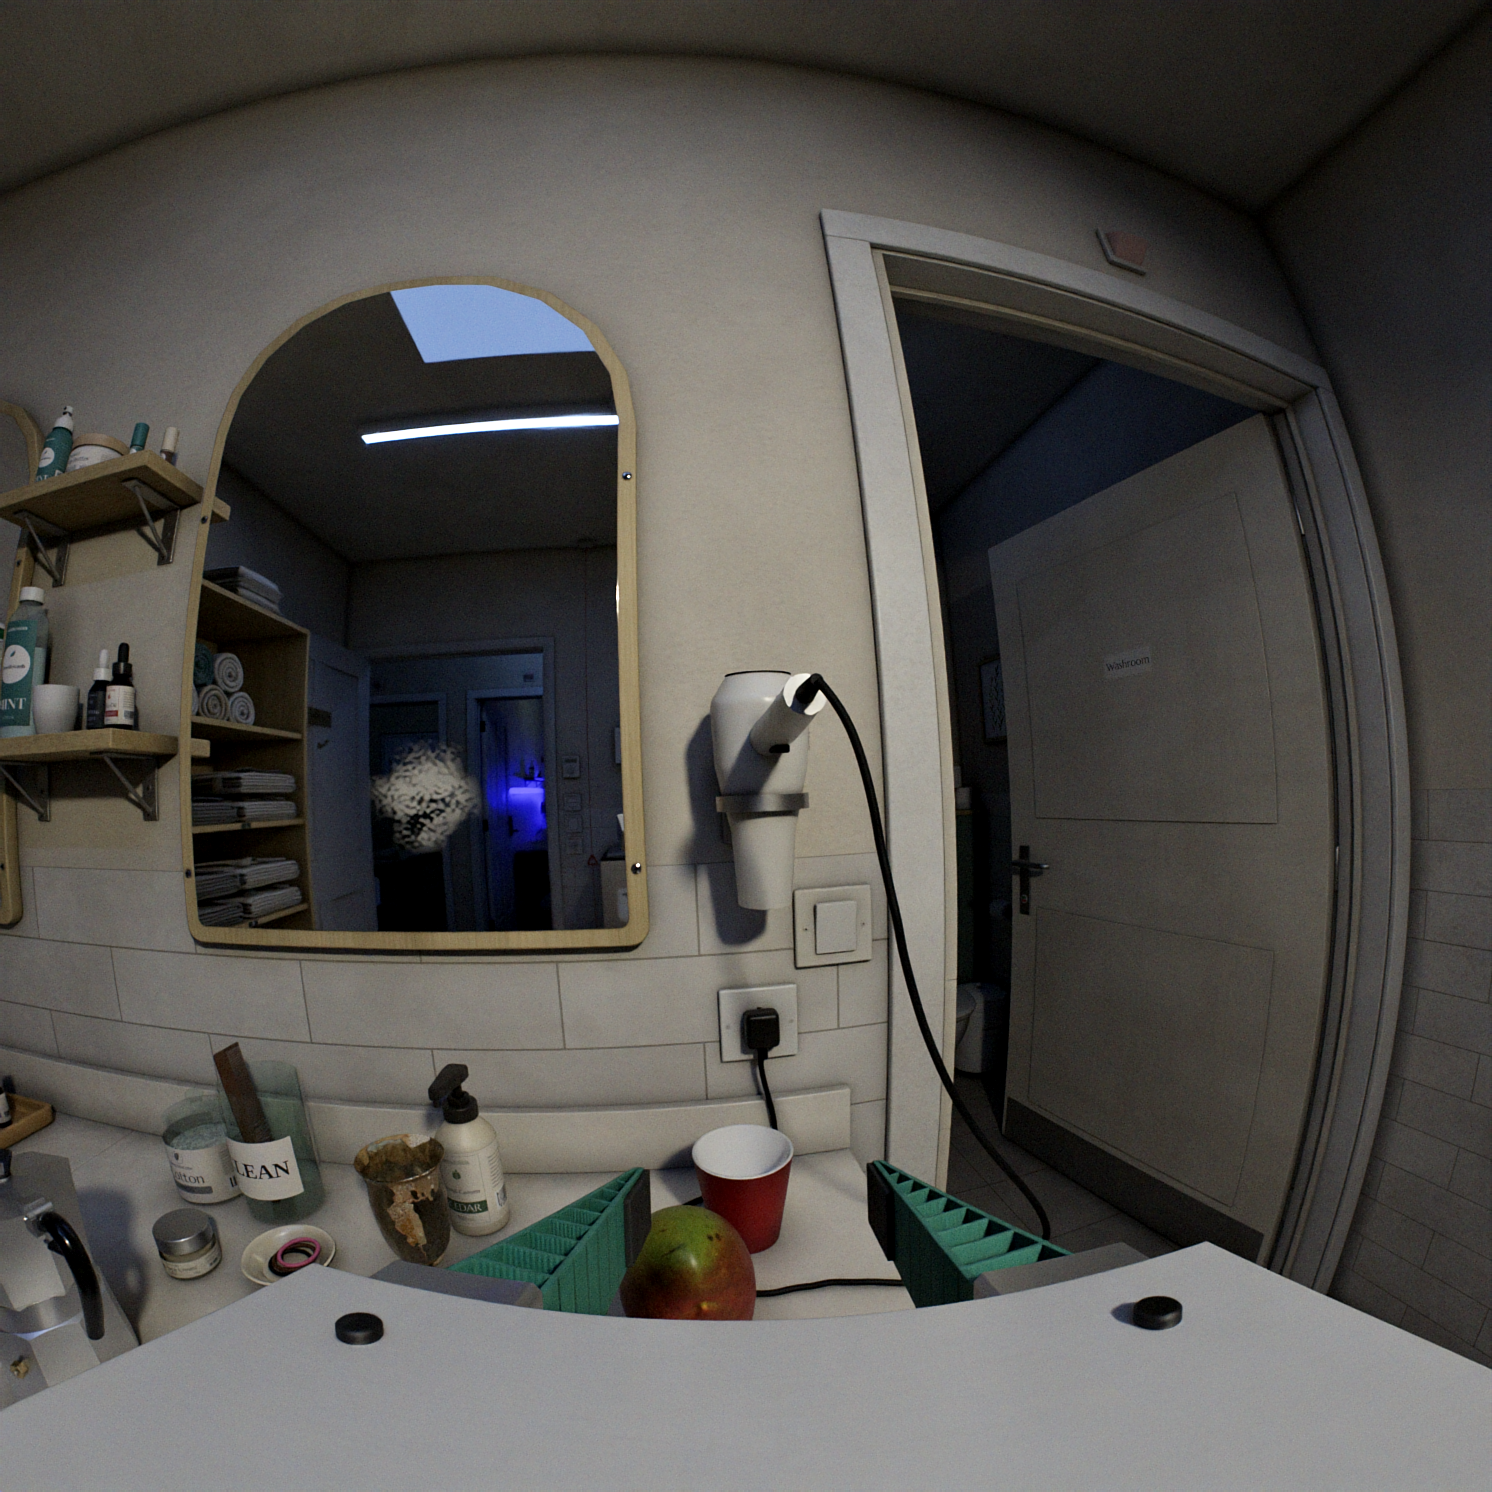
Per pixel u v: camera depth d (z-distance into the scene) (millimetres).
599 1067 612
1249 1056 1017
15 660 474
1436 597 710
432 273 625
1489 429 535
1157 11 479
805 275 684
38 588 496
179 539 575
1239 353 789
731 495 656
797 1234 479
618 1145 594
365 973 586
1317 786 921
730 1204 449
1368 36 370
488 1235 470
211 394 584
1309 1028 894
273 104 598
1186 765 1233
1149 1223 1184
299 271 602
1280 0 382
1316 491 871
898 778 649
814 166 699
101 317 557
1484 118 330
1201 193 826
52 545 546
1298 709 958
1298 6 379
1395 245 578
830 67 718
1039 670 1701
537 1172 582
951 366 1674
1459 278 491
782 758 529
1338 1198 754
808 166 698
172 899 559
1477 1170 535
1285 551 947
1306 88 508
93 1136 476
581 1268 100
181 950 557
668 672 639
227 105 579
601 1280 112
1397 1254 631
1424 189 478
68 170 539
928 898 648
